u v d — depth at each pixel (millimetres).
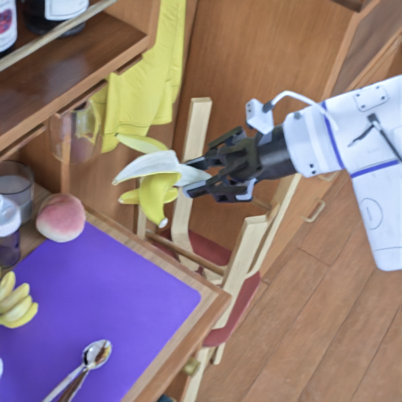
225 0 1523
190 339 1058
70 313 1049
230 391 1979
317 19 1424
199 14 1585
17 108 730
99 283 1096
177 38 1365
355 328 2207
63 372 981
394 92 875
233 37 1570
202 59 1659
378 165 877
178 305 1092
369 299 2299
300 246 2410
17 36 817
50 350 1001
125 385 983
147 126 1365
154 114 1348
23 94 747
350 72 1664
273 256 2166
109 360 1006
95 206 1665
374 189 883
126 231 1184
